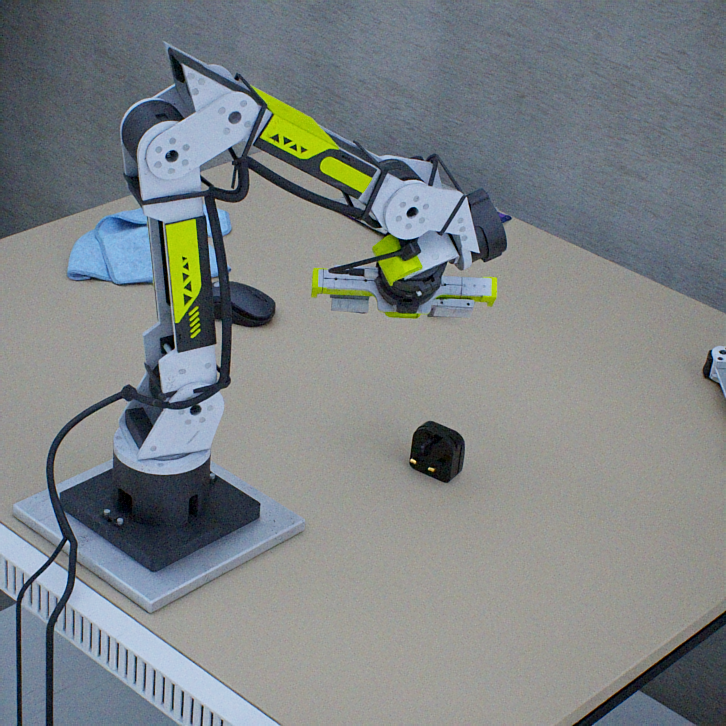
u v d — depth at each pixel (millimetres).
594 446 1985
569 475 1931
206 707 1574
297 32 2727
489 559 1788
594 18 2361
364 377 2070
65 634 1700
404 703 1592
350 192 1643
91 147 3149
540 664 1655
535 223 2541
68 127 3174
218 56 2859
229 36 2828
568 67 2414
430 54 2567
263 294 2164
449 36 2533
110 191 3154
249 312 2136
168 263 1612
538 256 2378
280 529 1776
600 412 2049
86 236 2279
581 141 2440
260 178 2513
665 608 1744
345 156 1622
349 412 2002
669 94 2322
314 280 1818
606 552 1815
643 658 1677
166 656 1624
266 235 2362
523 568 1780
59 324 2115
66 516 1764
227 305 1640
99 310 2152
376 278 1785
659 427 2032
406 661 1642
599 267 2365
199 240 1609
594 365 2140
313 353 2108
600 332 2212
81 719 2383
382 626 1682
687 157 2336
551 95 2448
